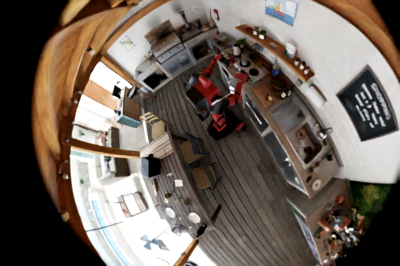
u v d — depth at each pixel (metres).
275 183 1.643
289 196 1.388
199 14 2.242
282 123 1.182
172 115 2.647
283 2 0.552
